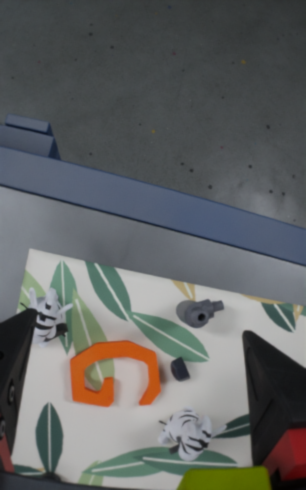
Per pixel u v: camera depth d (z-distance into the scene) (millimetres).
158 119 1392
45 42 1367
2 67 1344
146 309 397
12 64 1349
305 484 105
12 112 1339
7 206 390
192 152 1397
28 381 380
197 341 401
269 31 1472
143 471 385
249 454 399
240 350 405
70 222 396
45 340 372
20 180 394
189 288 403
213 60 1432
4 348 126
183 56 1420
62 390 383
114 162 1366
